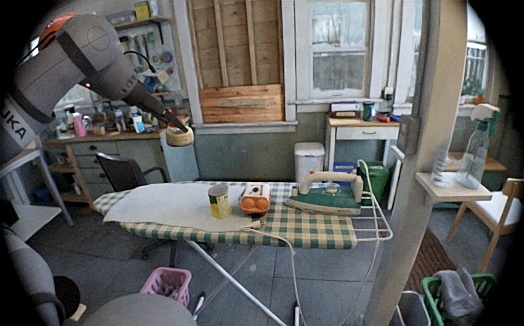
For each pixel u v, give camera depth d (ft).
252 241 2.414
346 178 2.558
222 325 4.323
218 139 8.418
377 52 6.367
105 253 6.266
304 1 6.100
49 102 1.122
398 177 7.077
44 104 1.102
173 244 5.927
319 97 7.363
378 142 7.567
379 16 5.947
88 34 1.154
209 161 8.878
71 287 4.568
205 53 7.377
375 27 6.090
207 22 6.949
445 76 1.857
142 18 6.526
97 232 7.150
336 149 7.901
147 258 6.019
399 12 5.853
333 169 7.349
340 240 2.288
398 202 2.675
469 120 6.726
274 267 5.573
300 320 4.311
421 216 2.492
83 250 6.386
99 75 1.386
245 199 2.663
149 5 6.745
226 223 2.662
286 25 6.450
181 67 7.488
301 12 6.239
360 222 6.787
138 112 7.338
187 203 3.106
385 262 3.017
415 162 2.266
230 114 7.948
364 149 7.746
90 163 7.363
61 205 7.025
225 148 8.532
